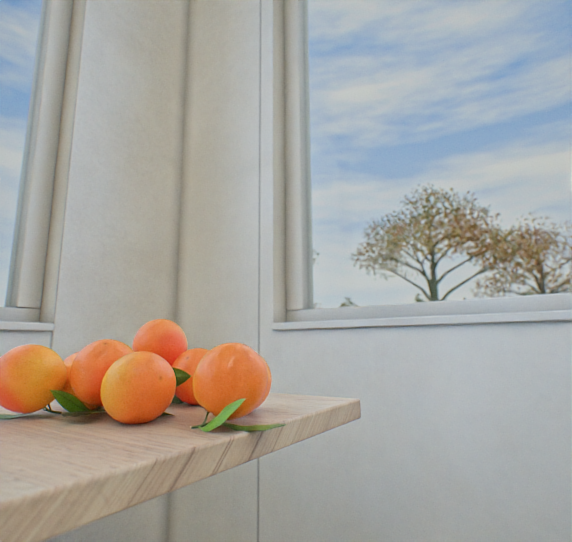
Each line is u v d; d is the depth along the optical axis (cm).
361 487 95.7
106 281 117.8
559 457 76.8
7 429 36.6
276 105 131.1
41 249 109.9
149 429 36.0
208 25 152.7
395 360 96.0
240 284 124.9
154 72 141.9
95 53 123.1
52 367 42.0
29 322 98.6
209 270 132.9
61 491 21.6
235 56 142.0
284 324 112.7
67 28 123.3
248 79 136.8
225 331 125.2
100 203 119.0
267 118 129.5
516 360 82.9
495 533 80.3
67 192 111.0
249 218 127.1
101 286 116.3
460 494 84.6
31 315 105.9
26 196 109.7
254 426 35.8
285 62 137.9
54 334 104.0
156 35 144.6
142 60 138.0
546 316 80.3
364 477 95.7
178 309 137.8
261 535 107.8
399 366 95.3
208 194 138.6
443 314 98.1
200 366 36.6
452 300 97.8
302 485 103.8
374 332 99.8
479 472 83.4
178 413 44.2
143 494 25.6
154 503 123.0
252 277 122.8
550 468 77.3
